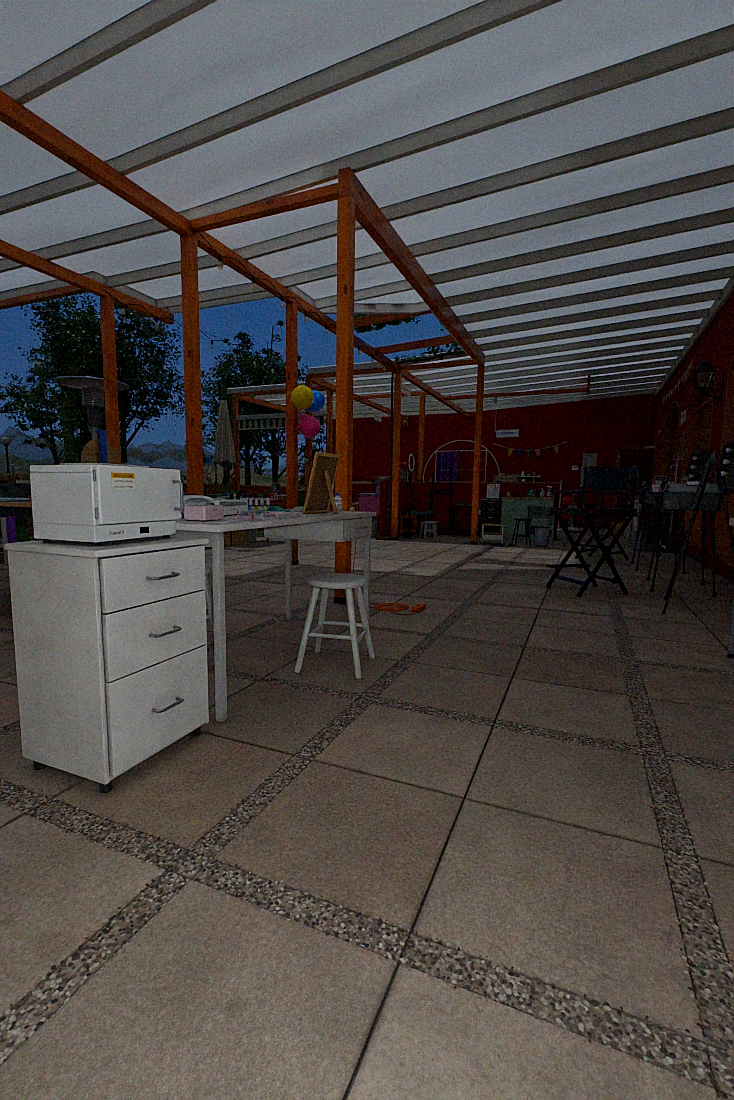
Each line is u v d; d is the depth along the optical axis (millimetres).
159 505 1630
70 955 968
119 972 933
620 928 1043
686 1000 896
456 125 3325
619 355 9213
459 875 1181
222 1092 749
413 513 9963
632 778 1594
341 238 3672
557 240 4971
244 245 4848
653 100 3236
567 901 1110
